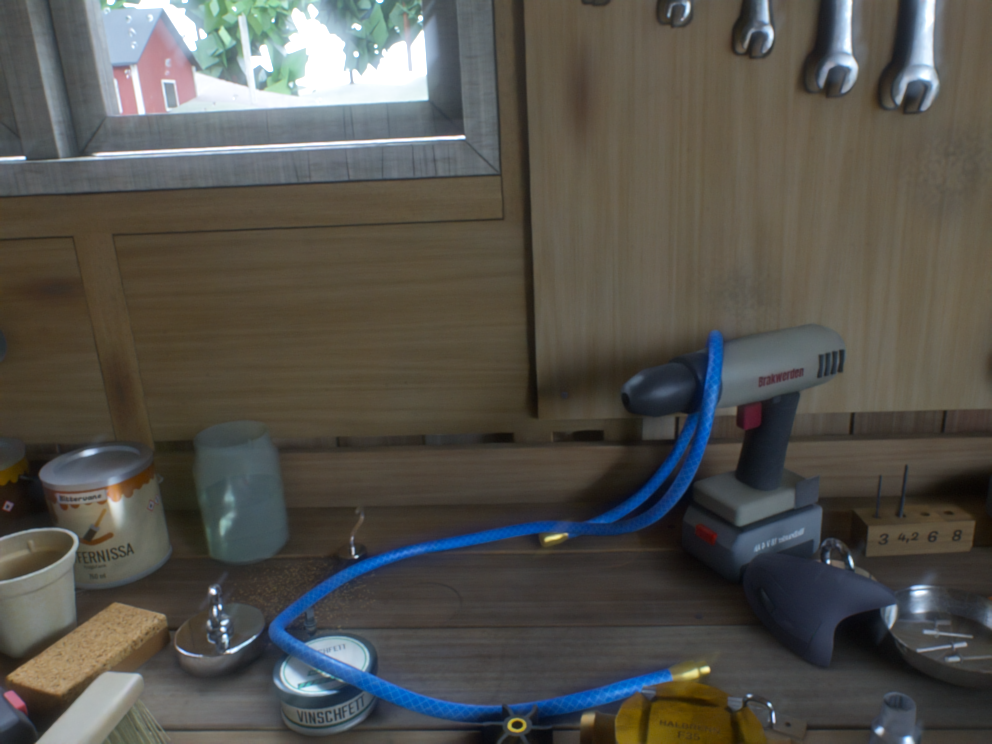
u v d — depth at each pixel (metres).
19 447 0.859
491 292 0.875
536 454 0.909
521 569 0.798
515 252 0.860
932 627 0.664
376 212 0.854
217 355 0.914
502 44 0.796
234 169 0.848
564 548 0.832
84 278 0.893
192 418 0.940
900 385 0.871
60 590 0.703
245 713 0.623
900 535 0.783
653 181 0.816
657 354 0.874
